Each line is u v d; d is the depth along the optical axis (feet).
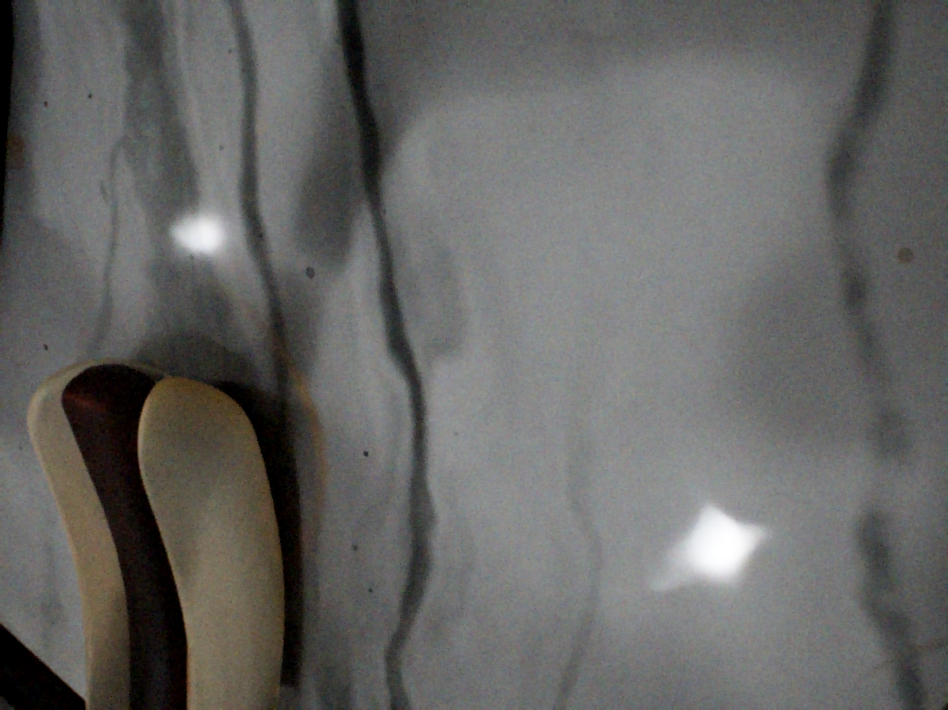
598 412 0.584
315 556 0.759
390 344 0.649
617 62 0.506
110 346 0.809
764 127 0.478
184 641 0.713
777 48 0.461
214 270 0.713
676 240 0.523
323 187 0.635
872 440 0.501
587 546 0.620
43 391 0.625
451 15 0.547
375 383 0.667
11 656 3.753
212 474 0.600
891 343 0.479
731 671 0.595
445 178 0.585
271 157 0.649
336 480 0.718
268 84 0.631
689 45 0.484
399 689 0.763
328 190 0.634
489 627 0.688
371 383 0.669
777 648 0.572
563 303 0.572
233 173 0.672
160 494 0.585
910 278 0.464
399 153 0.596
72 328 0.831
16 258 0.844
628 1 0.492
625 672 0.639
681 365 0.546
